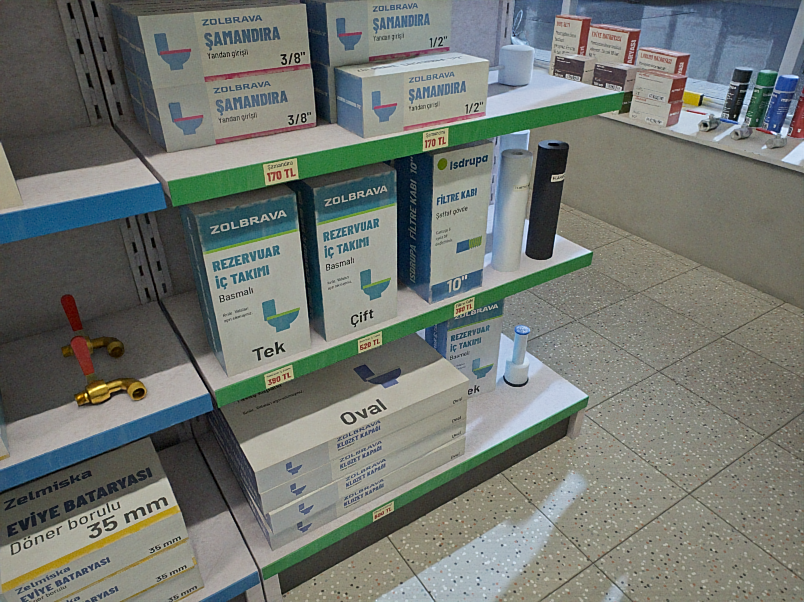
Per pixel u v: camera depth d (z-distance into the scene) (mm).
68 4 912
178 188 764
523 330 1465
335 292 1014
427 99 940
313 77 987
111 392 928
